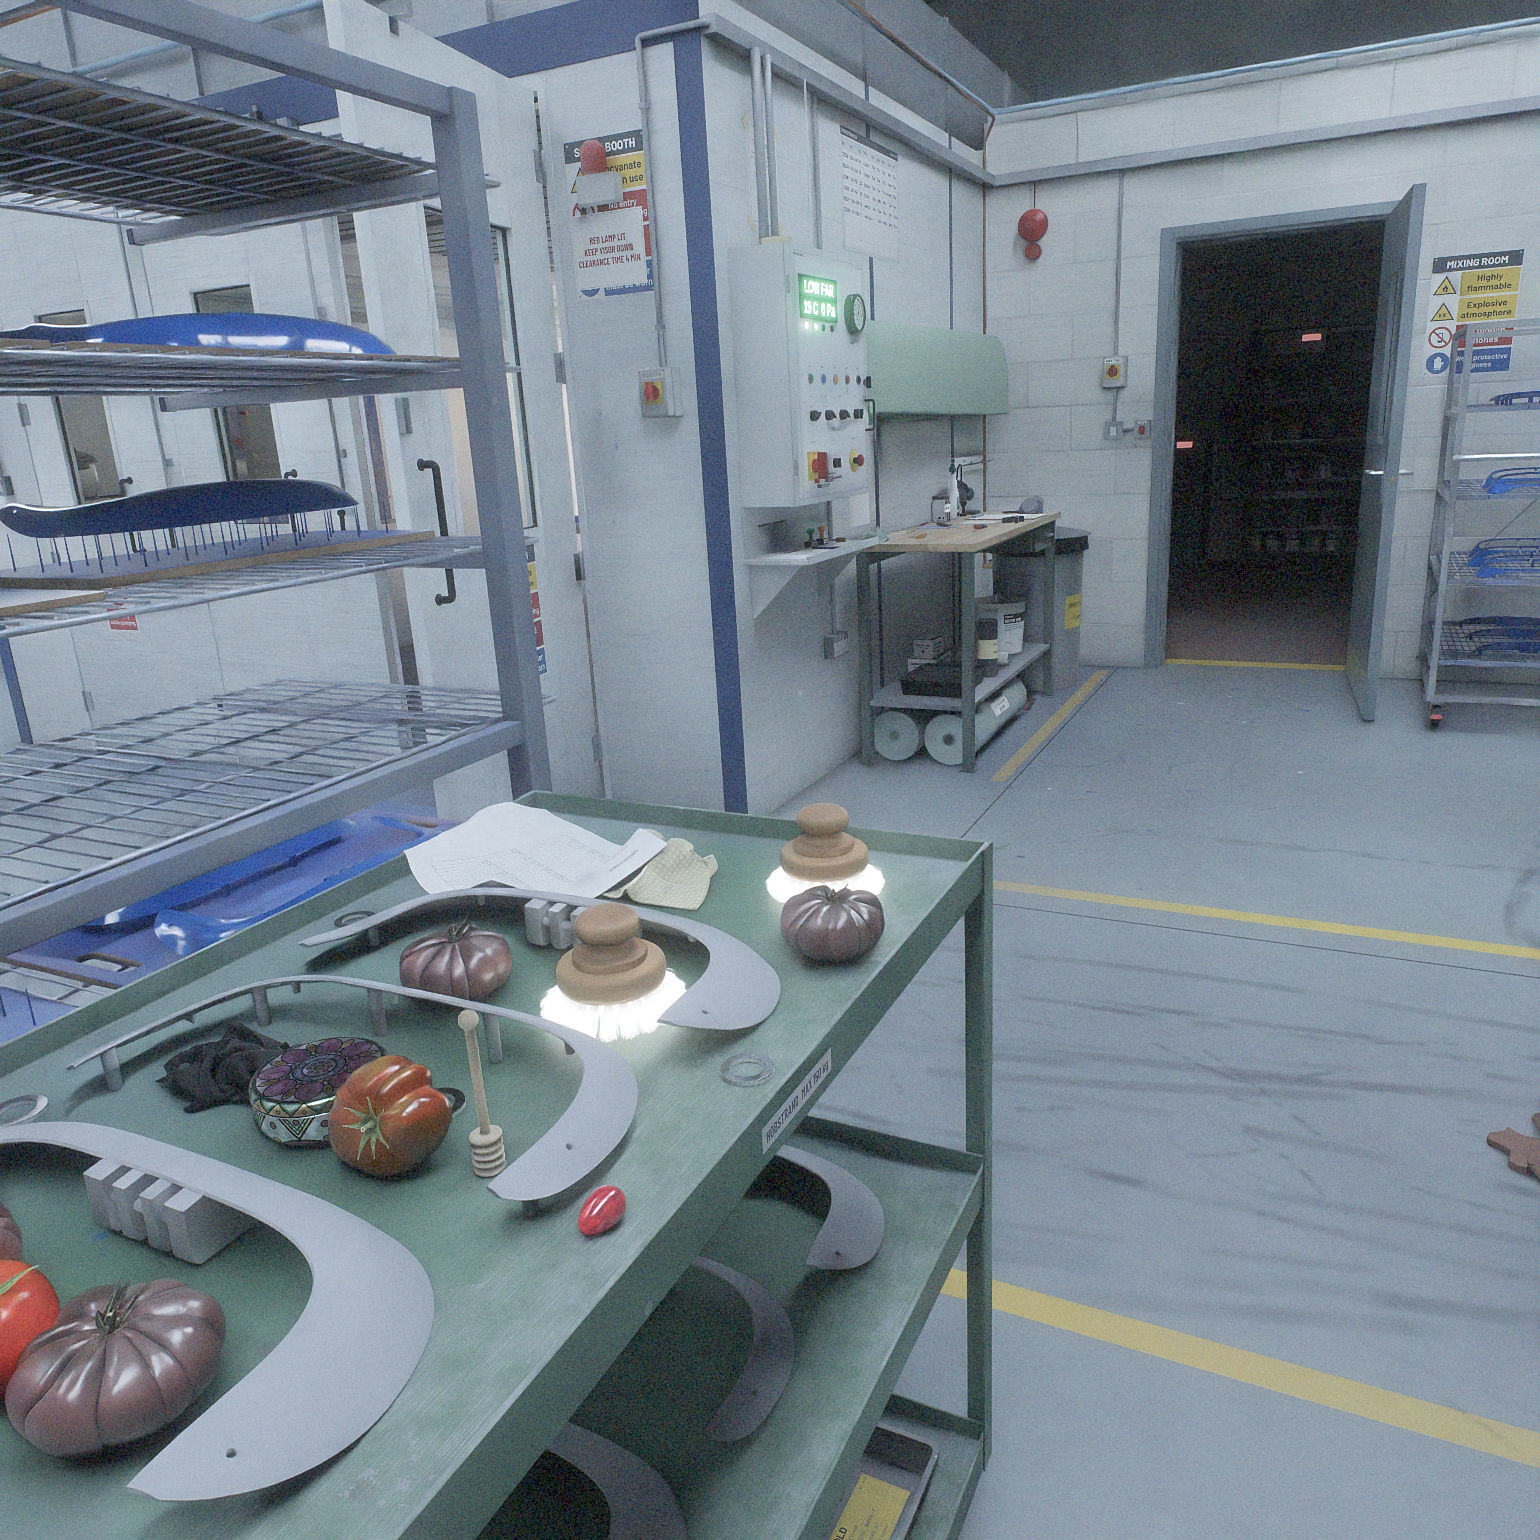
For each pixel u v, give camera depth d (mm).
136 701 5312
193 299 4490
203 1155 760
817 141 4001
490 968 926
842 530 4521
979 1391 1374
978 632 4869
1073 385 5895
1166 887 3319
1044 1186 2067
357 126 2783
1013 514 5287
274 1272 648
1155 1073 2398
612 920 880
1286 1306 1764
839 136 4212
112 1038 921
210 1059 820
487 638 3429
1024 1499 1474
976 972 1221
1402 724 4818
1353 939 2941
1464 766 4240
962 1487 1301
